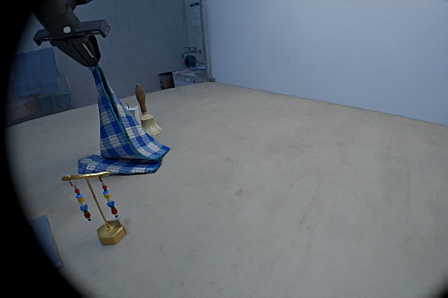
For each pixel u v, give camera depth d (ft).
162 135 2.158
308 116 2.616
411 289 0.741
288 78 3.480
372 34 2.509
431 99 2.306
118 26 7.599
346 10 2.610
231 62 4.220
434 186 1.336
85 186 1.378
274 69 3.605
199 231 1.069
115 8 7.343
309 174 1.519
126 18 7.721
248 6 3.553
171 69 9.604
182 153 1.817
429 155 1.706
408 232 1.016
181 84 7.580
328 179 1.461
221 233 1.060
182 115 2.710
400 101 2.533
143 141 1.695
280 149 1.860
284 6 3.137
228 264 0.900
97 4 6.875
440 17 2.011
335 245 0.979
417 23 2.171
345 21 2.662
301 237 1.031
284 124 2.388
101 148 1.549
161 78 8.461
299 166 1.614
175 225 1.102
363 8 2.477
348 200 1.265
